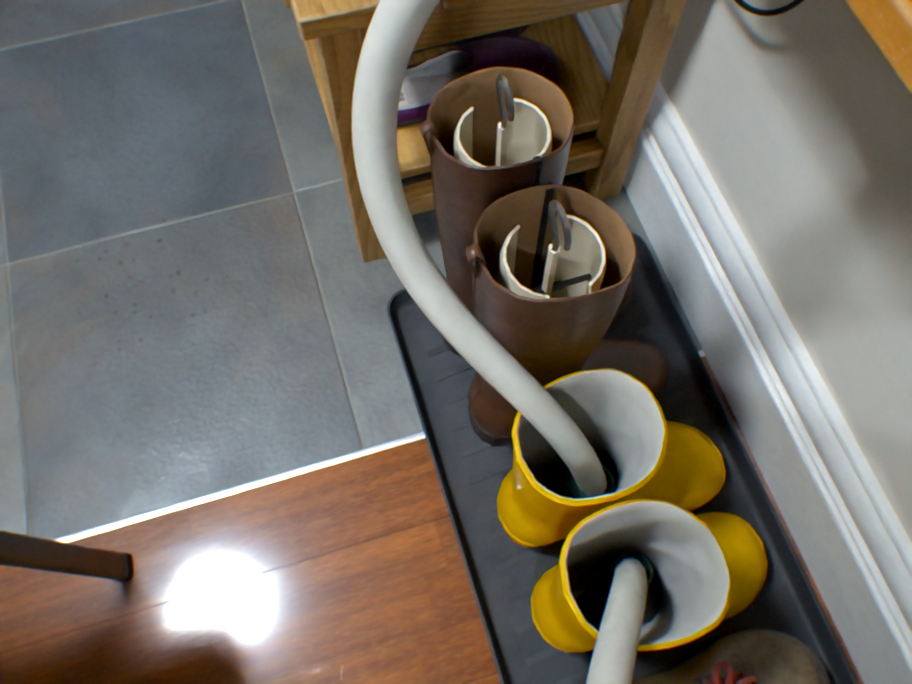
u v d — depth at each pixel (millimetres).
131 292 1072
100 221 1120
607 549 790
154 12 1288
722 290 934
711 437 977
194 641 887
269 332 1046
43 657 881
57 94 1217
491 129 753
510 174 643
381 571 918
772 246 836
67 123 1193
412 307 1054
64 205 1131
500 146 687
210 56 1248
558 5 775
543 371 728
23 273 1085
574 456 701
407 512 946
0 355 1034
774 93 760
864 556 798
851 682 842
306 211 1125
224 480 963
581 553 761
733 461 962
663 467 873
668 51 939
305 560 923
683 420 985
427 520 942
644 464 708
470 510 941
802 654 820
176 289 1074
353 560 923
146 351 1035
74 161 1164
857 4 310
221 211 1128
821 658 871
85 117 1198
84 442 984
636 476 719
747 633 832
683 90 930
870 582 795
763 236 848
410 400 1005
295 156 1166
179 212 1126
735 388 972
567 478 836
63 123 1193
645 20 825
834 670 862
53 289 1075
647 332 1037
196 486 960
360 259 1092
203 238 1107
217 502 952
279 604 903
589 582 874
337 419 995
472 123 712
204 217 1122
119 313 1059
